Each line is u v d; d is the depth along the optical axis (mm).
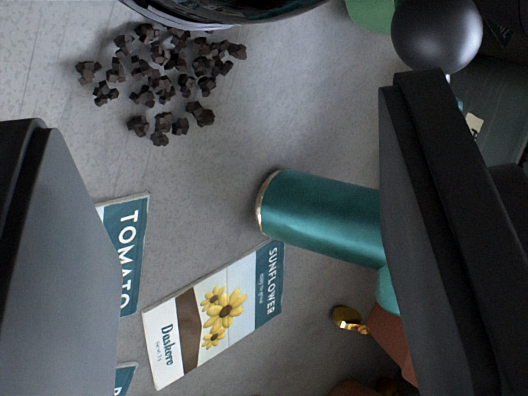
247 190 372
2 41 226
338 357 565
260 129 362
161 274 340
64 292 60
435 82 67
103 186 288
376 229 325
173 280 349
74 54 253
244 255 390
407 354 529
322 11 366
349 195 346
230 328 406
